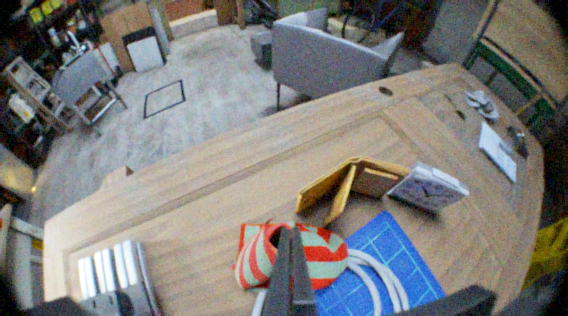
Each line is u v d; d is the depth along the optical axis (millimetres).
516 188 305
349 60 786
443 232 272
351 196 326
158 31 1937
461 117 469
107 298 160
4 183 541
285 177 349
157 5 2060
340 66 839
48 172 1109
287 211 312
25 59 974
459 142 391
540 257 371
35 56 1133
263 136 393
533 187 288
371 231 285
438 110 479
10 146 718
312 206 316
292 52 960
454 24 1746
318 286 219
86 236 246
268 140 387
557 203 739
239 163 355
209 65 1978
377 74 745
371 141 399
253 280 182
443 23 1903
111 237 263
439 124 428
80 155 1243
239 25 2654
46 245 207
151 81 1869
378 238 277
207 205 315
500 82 1476
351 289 233
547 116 543
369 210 309
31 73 821
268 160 361
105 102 1712
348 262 239
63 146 1318
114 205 293
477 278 205
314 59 906
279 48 997
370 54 704
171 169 346
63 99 869
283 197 326
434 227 280
